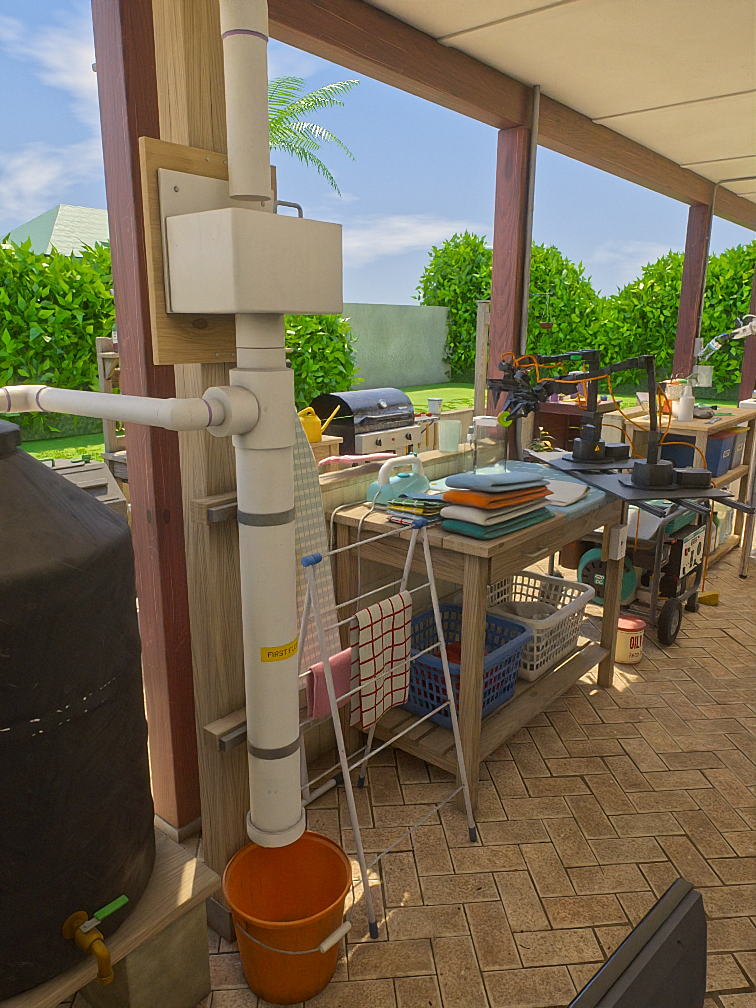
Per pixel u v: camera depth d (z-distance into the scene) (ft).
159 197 4.112
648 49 8.080
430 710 7.707
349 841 6.778
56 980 4.211
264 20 3.980
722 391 47.736
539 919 5.903
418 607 9.182
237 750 5.383
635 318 51.211
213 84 4.346
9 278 28.685
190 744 6.669
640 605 11.605
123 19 5.135
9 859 3.873
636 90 9.482
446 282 59.211
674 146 12.406
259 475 4.430
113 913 4.449
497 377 10.240
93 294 30.946
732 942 5.693
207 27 4.256
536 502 7.204
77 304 30.405
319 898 5.706
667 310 49.449
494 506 6.482
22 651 3.710
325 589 7.104
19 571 3.666
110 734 4.271
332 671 6.164
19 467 4.119
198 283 4.028
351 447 14.240
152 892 4.867
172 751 6.530
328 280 4.339
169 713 6.438
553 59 8.399
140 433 5.920
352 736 8.115
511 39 7.821
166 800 6.757
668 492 7.929
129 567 4.415
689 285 15.776
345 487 7.727
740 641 11.160
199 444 4.753
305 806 7.272
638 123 11.018
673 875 6.387
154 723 6.639
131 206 5.441
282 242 4.021
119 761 4.376
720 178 15.056
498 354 10.164
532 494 7.062
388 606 6.034
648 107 10.213
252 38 3.954
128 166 5.376
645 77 8.986
